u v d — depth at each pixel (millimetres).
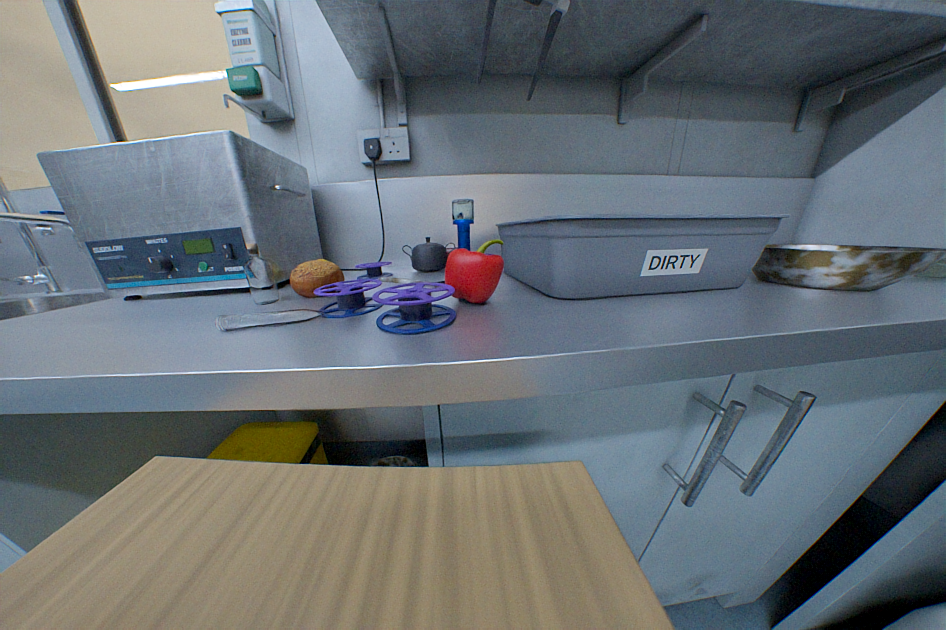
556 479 154
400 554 118
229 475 162
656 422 260
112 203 379
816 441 295
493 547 119
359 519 135
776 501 343
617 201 698
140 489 150
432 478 161
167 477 160
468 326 230
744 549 396
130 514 134
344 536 126
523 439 256
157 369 168
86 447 395
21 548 312
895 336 181
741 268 293
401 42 460
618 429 259
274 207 465
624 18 409
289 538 125
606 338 187
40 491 337
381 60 507
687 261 280
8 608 92
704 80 586
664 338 180
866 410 279
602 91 609
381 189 664
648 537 352
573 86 604
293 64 561
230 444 601
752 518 356
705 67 535
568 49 491
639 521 332
